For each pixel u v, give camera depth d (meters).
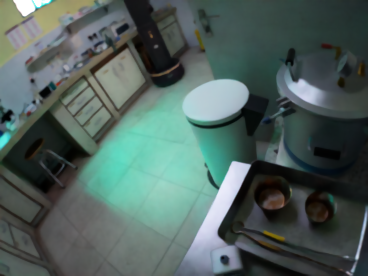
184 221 1.249
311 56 0.492
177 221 1.265
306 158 0.519
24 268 0.921
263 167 0.360
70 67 2.319
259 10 0.767
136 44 3.024
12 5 1.546
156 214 1.367
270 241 0.279
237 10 0.822
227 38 0.973
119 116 2.634
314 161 0.498
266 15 0.769
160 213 1.361
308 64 0.464
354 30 0.560
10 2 1.509
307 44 0.761
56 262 1.311
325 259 0.212
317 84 0.399
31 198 1.661
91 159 2.201
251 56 0.984
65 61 2.339
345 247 0.206
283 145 0.673
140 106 2.634
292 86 0.455
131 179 1.721
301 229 0.268
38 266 1.104
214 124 0.837
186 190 1.423
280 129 0.866
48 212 1.819
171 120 2.123
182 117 2.084
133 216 1.424
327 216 0.255
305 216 0.280
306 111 0.397
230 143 0.915
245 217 0.330
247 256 0.279
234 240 0.308
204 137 0.934
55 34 2.130
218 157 1.008
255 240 0.285
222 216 0.352
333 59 0.434
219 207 0.368
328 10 0.579
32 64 1.980
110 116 2.515
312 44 0.746
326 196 0.263
